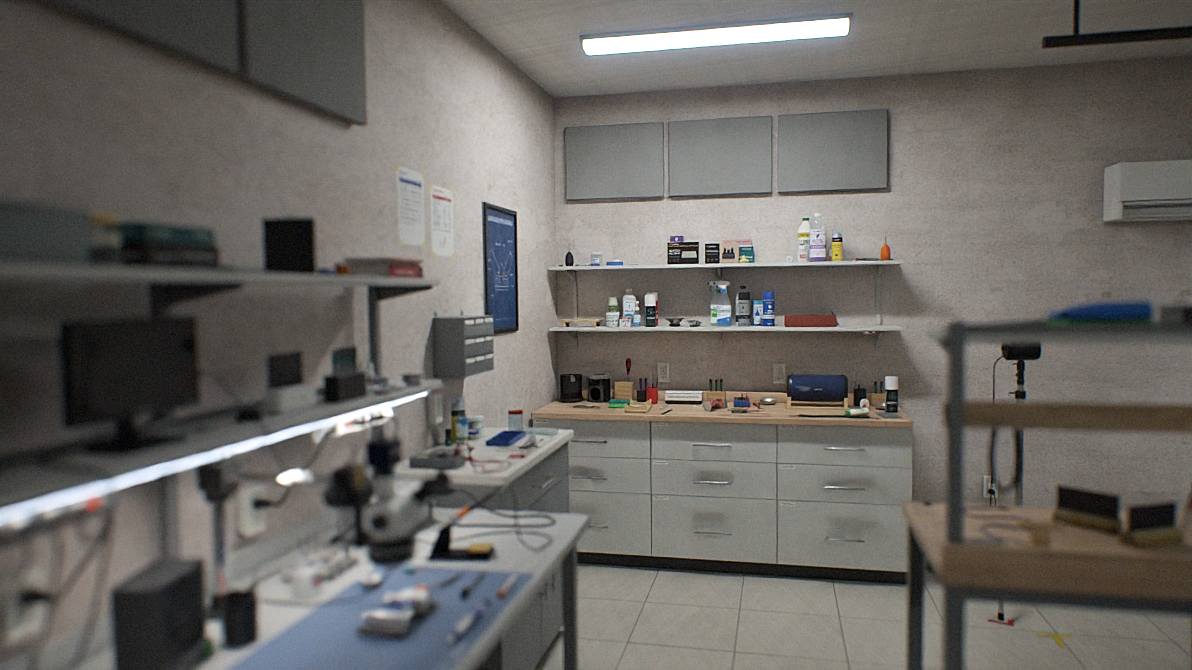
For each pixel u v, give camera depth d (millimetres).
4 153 1414
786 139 4537
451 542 2242
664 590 4000
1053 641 3375
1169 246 4187
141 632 1397
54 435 1512
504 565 2047
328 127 2432
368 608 1770
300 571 1832
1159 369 4227
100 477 1280
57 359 1519
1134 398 4260
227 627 1576
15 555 1435
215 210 1944
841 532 4050
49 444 1417
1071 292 4300
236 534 2020
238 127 2027
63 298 1531
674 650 3329
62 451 1428
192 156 1868
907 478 3967
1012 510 2219
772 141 4598
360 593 1860
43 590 1418
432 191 3160
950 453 1746
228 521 1991
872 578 4079
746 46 3886
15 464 1341
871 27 3626
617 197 4767
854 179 4468
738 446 4140
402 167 2908
